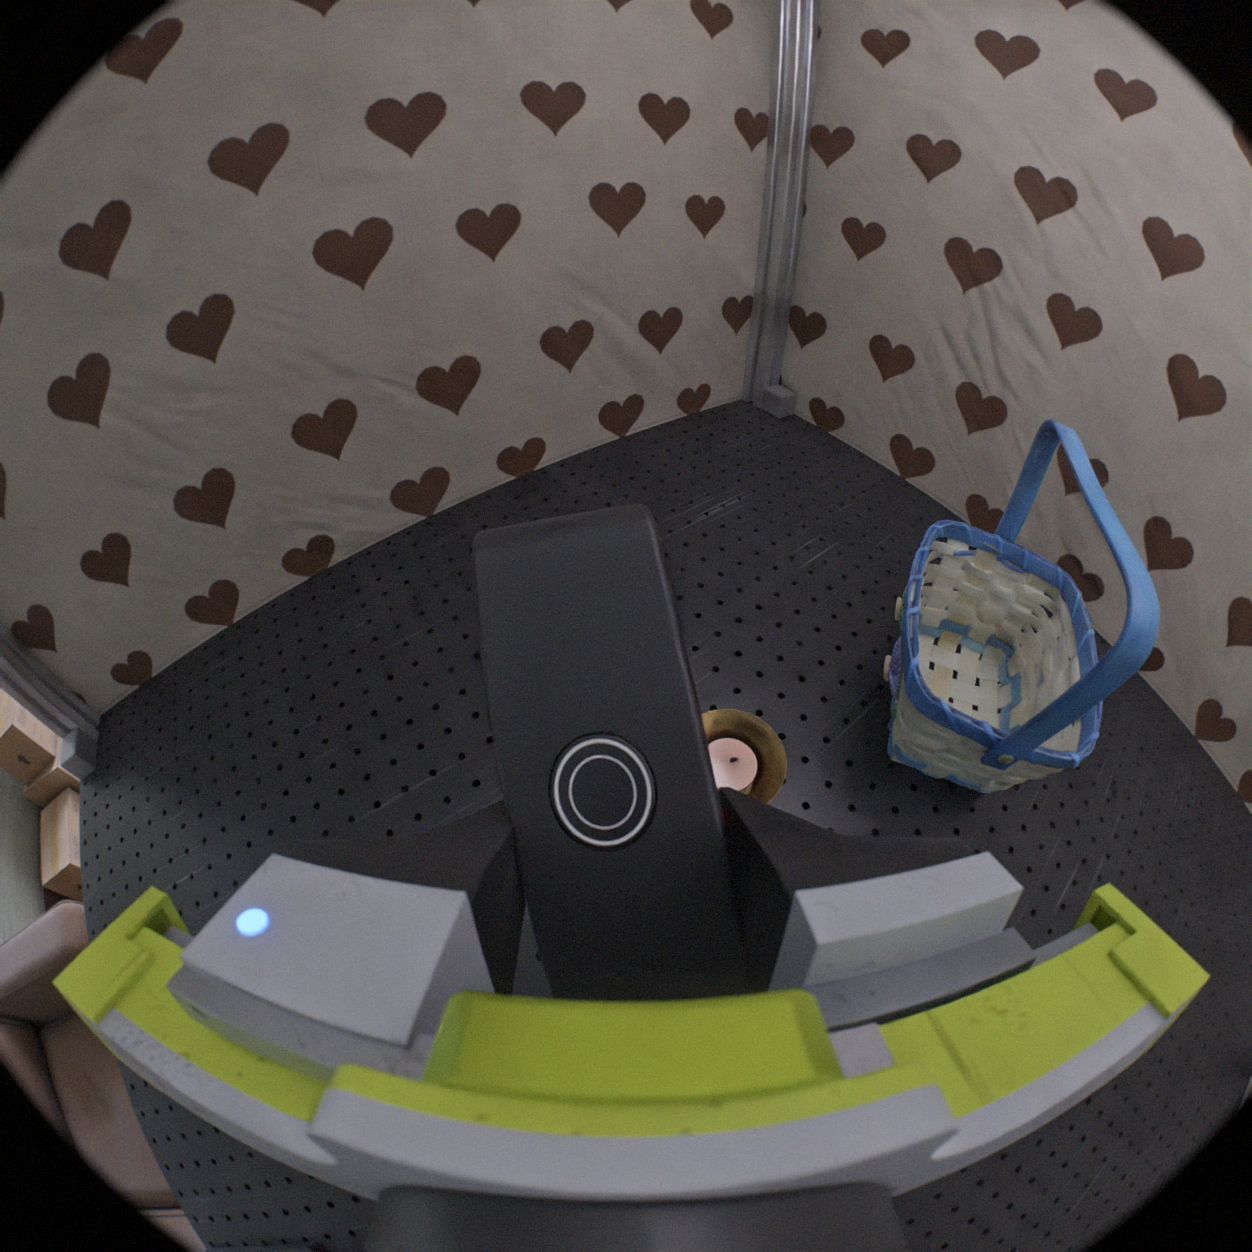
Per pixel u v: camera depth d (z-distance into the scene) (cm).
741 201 44.1
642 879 9.0
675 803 9.5
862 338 50.7
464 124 24.1
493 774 32.2
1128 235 17.6
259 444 32.9
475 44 18.2
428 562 46.0
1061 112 14.1
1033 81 13.6
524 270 38.1
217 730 32.7
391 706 35.5
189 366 24.0
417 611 41.9
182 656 37.8
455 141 25.0
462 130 24.5
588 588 10.7
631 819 9.4
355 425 38.5
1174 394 22.0
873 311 47.1
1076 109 12.6
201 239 18.1
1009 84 15.7
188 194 14.7
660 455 58.0
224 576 37.4
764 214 46.5
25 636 20.9
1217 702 26.2
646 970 8.4
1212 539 23.5
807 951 5.3
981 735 22.2
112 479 23.6
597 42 22.2
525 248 36.5
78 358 15.6
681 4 20.5
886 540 48.5
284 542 40.5
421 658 38.5
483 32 17.5
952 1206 9.4
